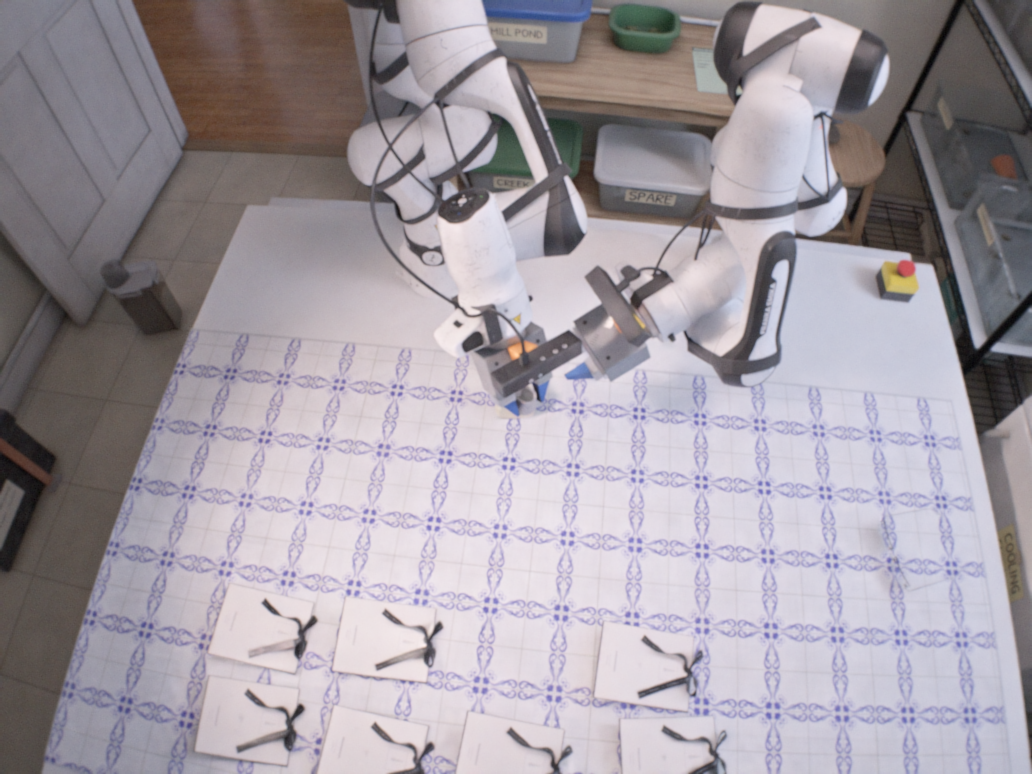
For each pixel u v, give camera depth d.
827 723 0.980
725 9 1.923
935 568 1.103
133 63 2.255
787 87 0.765
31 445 1.861
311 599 1.079
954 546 1.123
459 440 1.228
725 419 1.252
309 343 1.334
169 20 3.299
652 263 1.443
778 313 0.911
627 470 1.200
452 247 0.816
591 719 0.990
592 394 1.278
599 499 1.172
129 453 2.005
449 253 0.824
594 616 1.070
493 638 1.052
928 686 1.003
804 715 0.988
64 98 1.942
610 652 1.025
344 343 1.334
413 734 0.971
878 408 1.265
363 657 1.020
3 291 1.975
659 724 0.974
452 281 1.370
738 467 1.203
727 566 1.111
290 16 3.260
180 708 0.983
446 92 0.813
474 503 1.167
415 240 1.278
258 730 0.963
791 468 1.202
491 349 0.914
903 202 2.428
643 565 1.113
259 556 1.114
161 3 3.405
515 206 0.865
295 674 1.014
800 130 0.757
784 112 0.746
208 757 0.947
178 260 2.405
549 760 0.955
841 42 0.733
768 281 0.863
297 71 2.998
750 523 1.149
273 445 1.220
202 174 2.643
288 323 1.360
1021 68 1.436
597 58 1.810
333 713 0.972
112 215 2.306
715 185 0.855
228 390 1.278
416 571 1.106
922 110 2.090
